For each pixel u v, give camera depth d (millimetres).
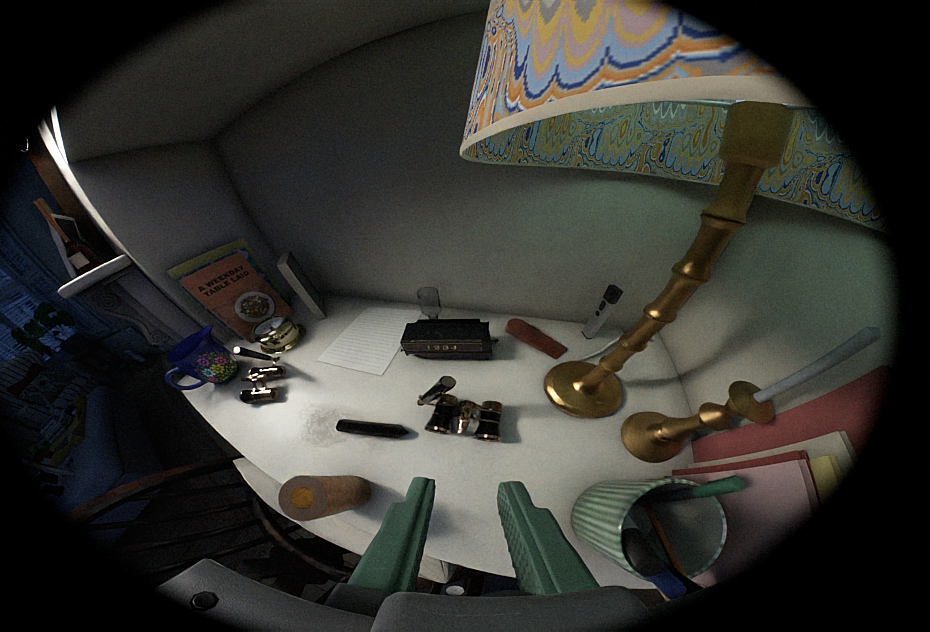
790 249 91
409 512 52
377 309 511
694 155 114
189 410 980
